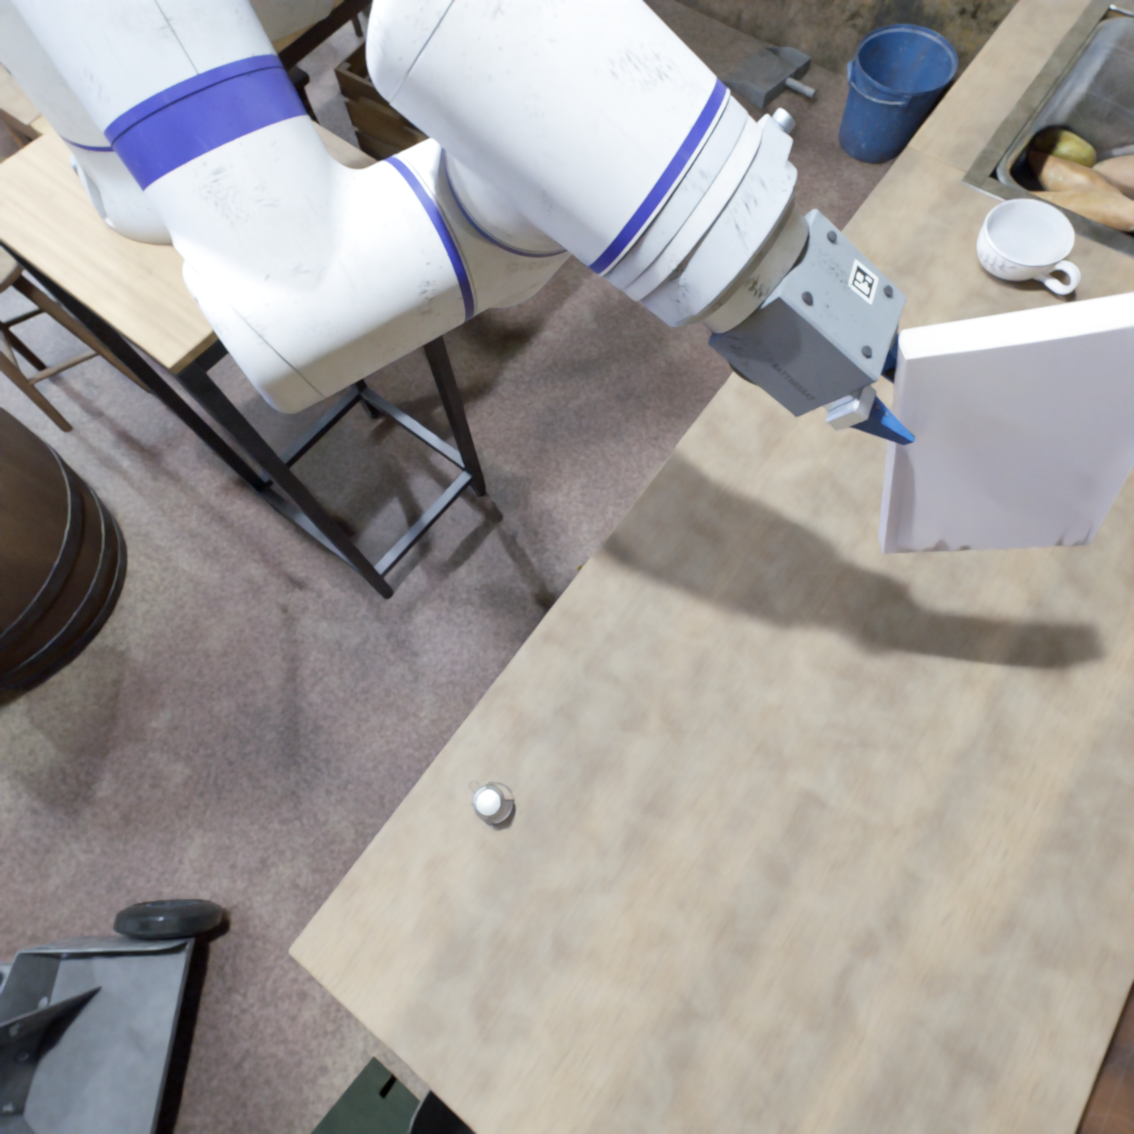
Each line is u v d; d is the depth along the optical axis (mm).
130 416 1856
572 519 1728
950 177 881
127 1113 1210
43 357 1928
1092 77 1040
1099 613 678
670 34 294
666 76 285
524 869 605
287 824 1486
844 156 2145
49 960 1265
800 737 641
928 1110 541
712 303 333
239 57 320
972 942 581
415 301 390
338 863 1458
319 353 379
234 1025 1360
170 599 1672
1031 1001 566
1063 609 680
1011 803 618
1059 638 670
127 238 845
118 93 311
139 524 1743
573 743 642
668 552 708
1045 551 701
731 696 655
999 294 815
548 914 592
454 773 634
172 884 1450
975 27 1972
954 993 568
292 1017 1362
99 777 1528
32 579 1356
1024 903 590
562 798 625
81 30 297
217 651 1624
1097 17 974
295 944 588
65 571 1433
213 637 1636
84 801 1511
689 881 600
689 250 313
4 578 1294
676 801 623
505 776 633
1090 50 1001
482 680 1589
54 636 1493
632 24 280
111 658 1623
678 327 1931
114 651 1628
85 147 744
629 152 290
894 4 2044
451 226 381
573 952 582
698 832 613
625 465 1780
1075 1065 550
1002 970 573
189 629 1644
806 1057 554
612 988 573
